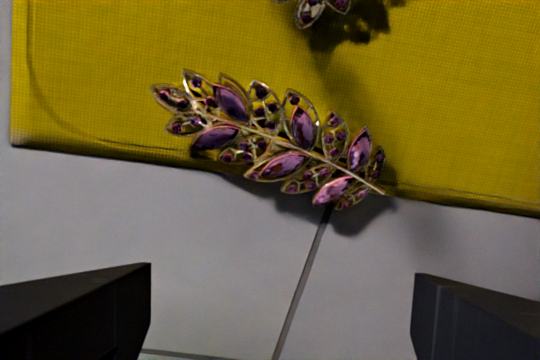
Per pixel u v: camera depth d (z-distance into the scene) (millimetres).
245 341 324
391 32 262
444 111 278
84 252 295
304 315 320
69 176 278
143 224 291
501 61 271
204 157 278
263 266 306
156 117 269
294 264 307
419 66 269
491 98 277
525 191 298
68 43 253
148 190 284
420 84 272
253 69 263
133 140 272
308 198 292
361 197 283
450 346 112
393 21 260
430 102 276
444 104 277
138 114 268
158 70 260
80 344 100
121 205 286
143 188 283
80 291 102
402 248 308
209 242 298
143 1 249
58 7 247
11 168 274
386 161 286
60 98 262
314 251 304
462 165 290
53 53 254
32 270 296
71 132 268
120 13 250
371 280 314
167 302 310
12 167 274
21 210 283
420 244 308
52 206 283
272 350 327
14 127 266
